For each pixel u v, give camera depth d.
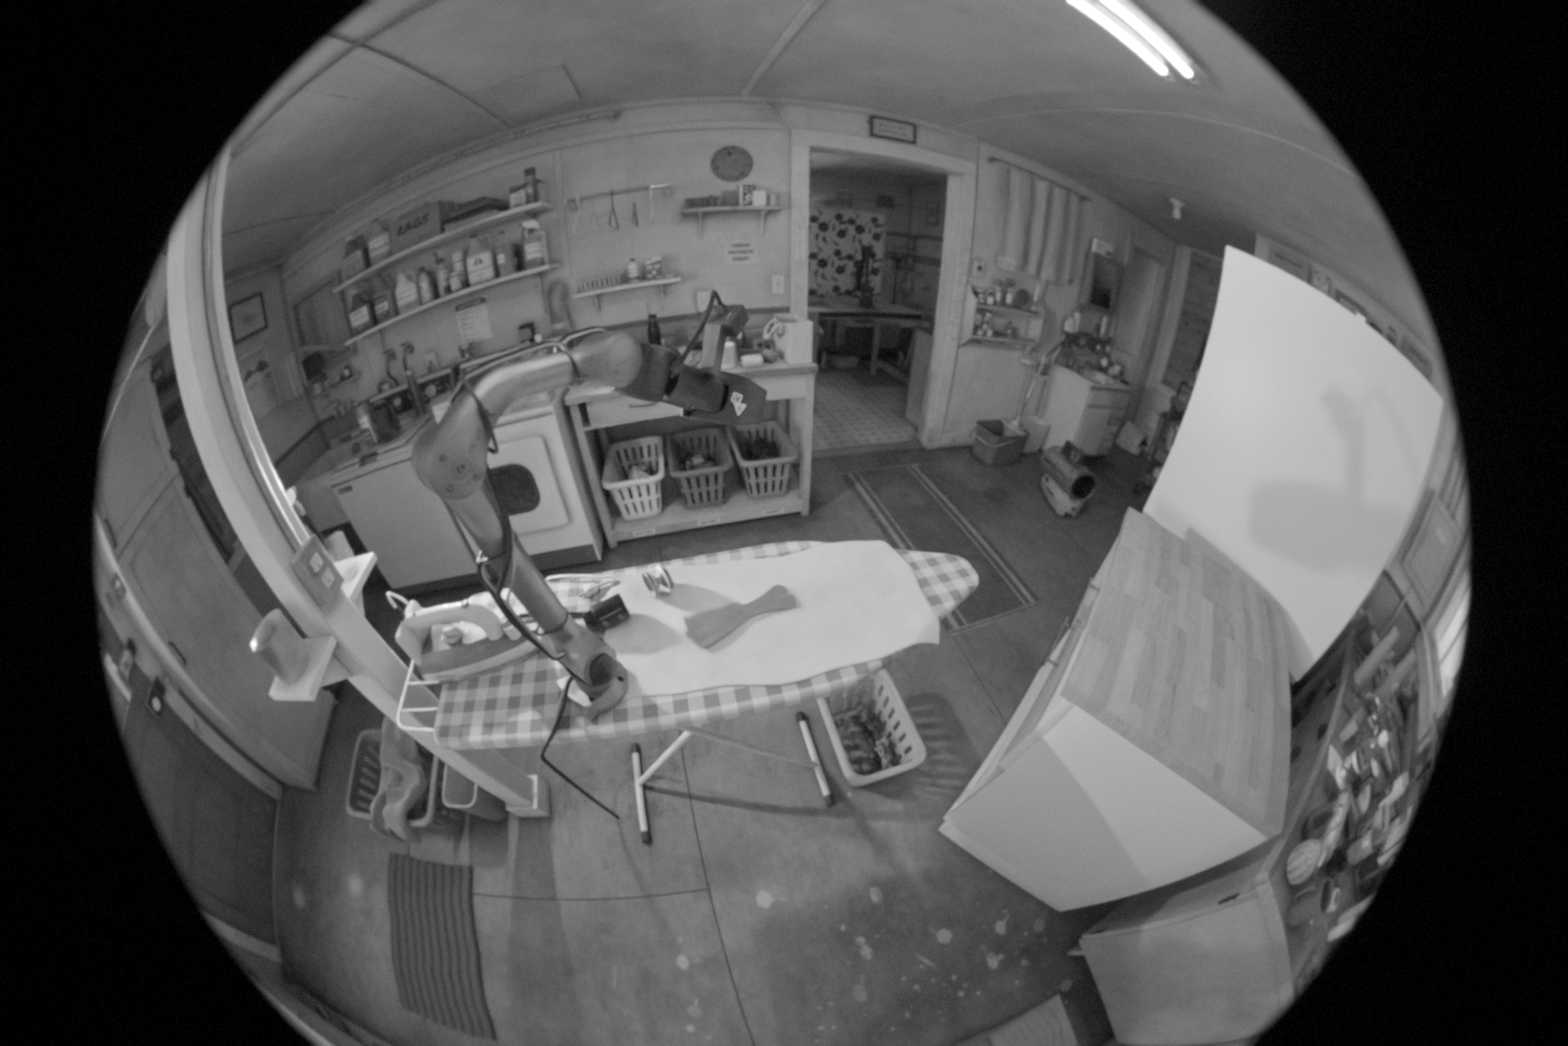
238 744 0.561
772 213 1.829
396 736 1.003
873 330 4.372
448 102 0.558
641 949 0.837
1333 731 0.313
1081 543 2.281
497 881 0.918
